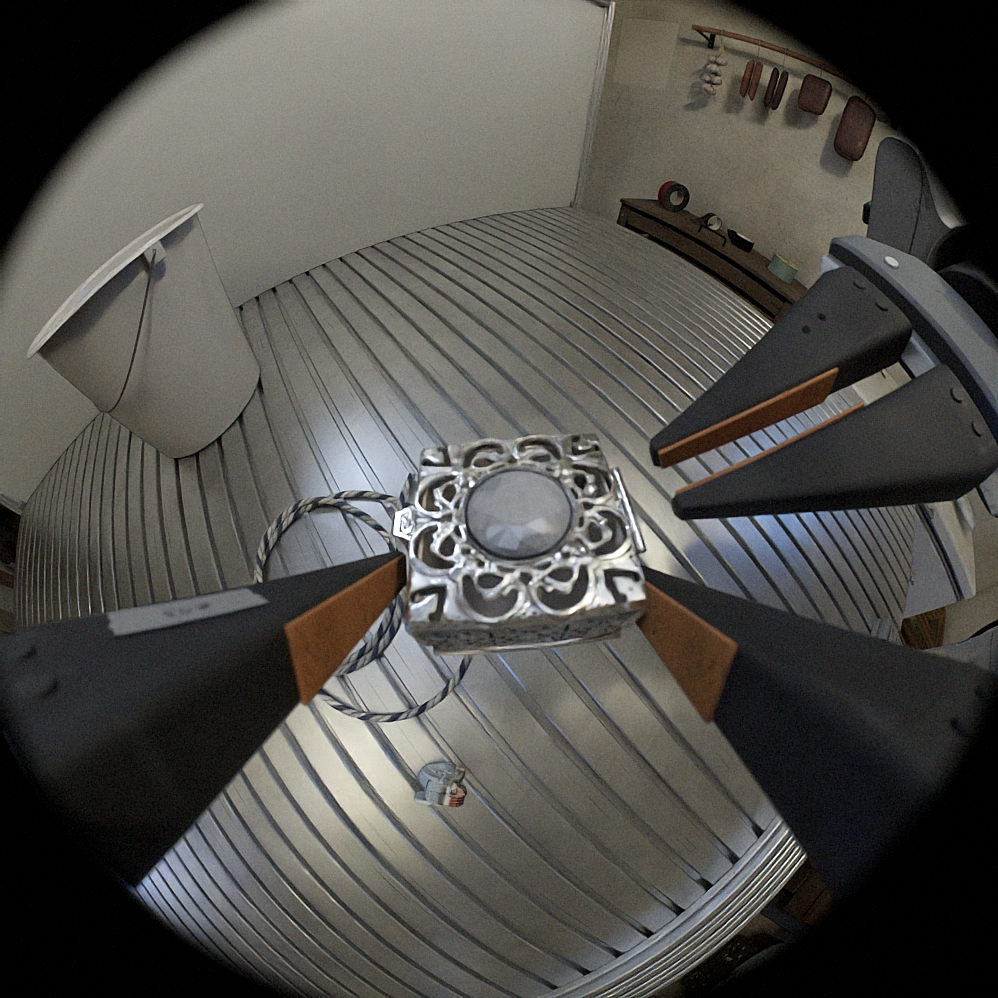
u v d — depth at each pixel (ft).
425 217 2.014
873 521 1.068
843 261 0.174
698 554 0.990
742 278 2.620
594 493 0.285
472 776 0.712
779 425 1.302
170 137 0.483
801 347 0.190
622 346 1.452
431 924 0.408
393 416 1.200
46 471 0.998
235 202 1.097
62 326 0.327
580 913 0.433
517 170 1.997
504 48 0.921
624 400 1.282
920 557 1.430
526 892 0.510
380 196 1.671
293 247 1.608
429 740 0.728
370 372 1.308
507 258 1.843
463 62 0.966
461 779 0.638
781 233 2.439
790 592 0.918
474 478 0.304
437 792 0.557
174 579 0.858
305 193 1.347
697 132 2.217
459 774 0.649
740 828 0.525
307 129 0.982
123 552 0.870
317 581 0.200
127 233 0.716
